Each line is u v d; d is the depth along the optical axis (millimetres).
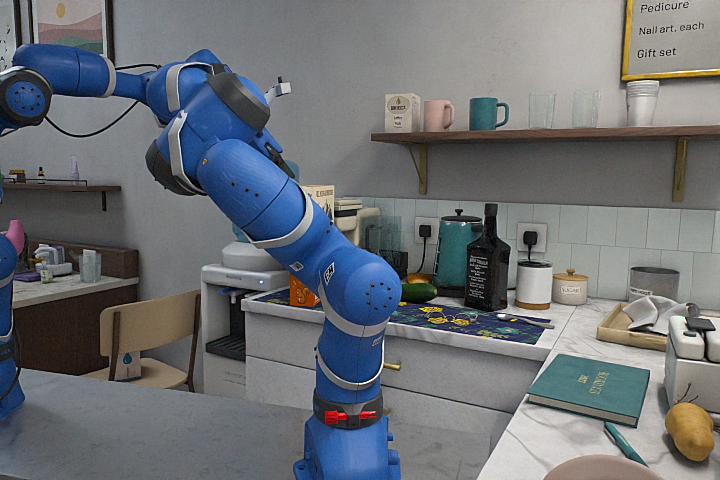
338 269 811
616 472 363
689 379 739
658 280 1321
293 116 1958
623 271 1484
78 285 2238
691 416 666
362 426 858
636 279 1359
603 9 1449
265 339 1433
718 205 1372
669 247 1425
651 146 1429
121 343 1751
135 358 2020
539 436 707
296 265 865
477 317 1289
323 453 838
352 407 859
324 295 841
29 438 1020
